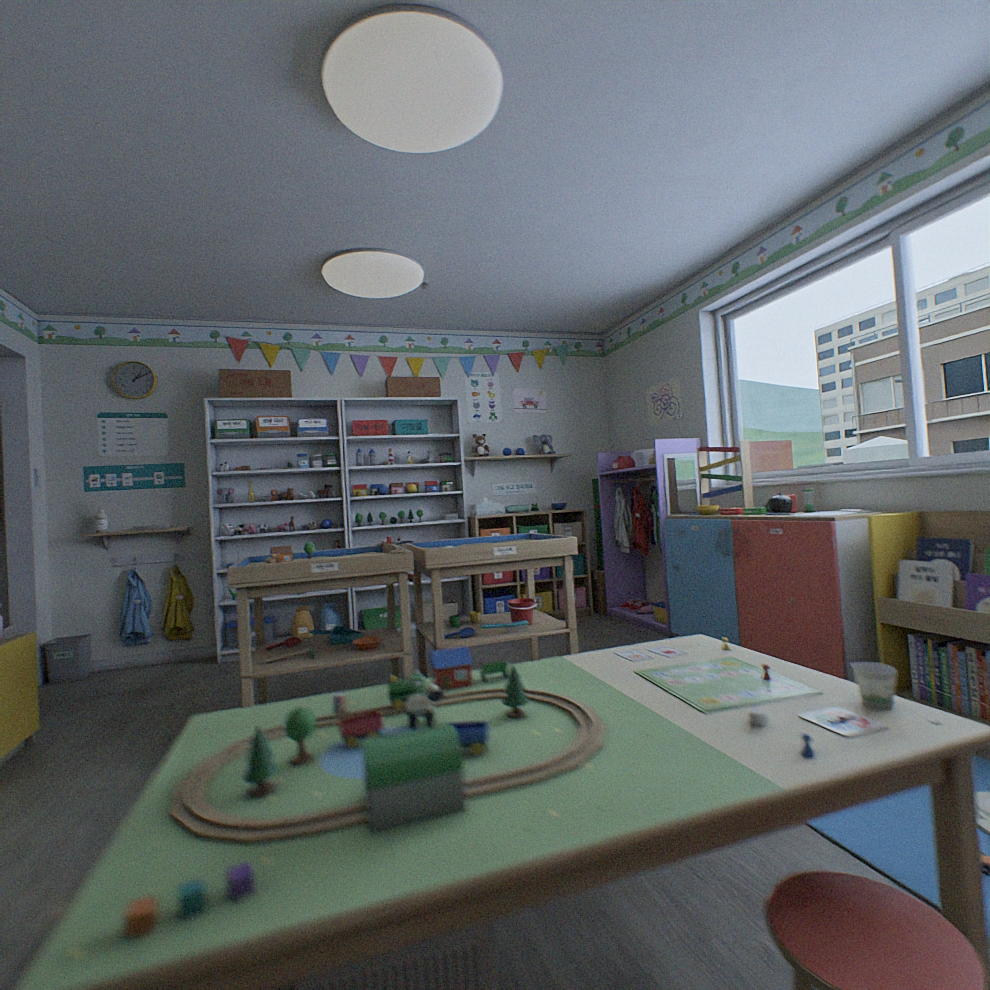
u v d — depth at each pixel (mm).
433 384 4130
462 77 1752
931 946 777
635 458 3982
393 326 4270
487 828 759
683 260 3415
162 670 3530
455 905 695
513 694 1137
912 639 2171
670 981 1058
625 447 4592
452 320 4253
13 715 2259
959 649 2017
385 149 2181
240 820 806
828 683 1221
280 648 2620
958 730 959
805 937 806
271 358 3998
